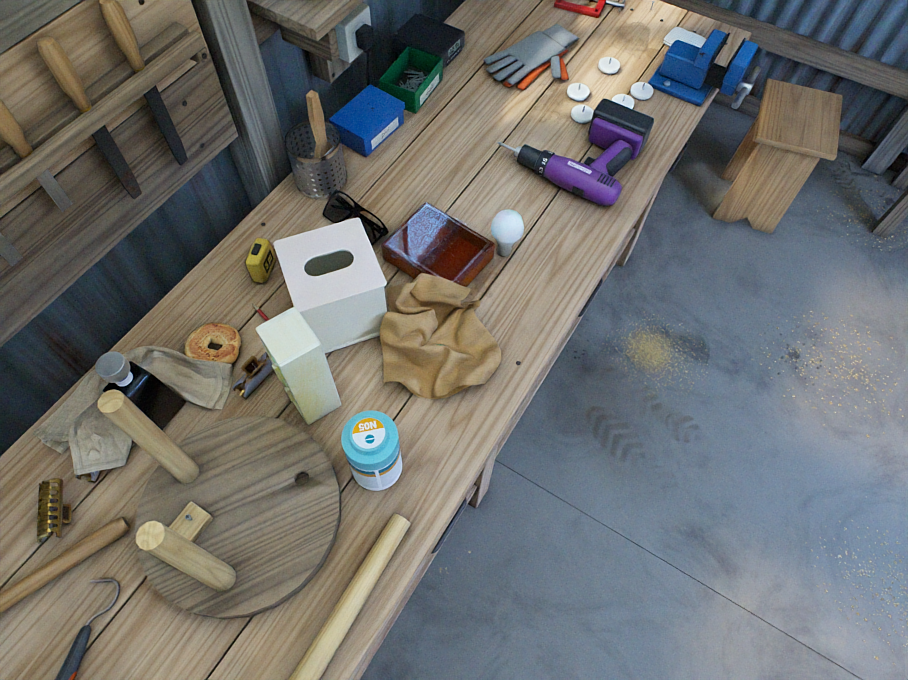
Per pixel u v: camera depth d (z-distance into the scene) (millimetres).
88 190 963
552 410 2023
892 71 2277
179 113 1042
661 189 2485
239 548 929
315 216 1276
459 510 1107
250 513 954
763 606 1745
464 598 1747
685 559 1804
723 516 1864
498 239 1160
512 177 1332
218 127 1132
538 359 1120
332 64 1365
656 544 1823
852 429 2001
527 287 1195
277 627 906
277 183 1350
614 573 1783
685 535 1836
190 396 1054
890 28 2231
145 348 1085
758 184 2222
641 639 1701
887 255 2336
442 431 1053
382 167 1342
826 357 2126
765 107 2105
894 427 2006
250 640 897
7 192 800
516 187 1318
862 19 2250
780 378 2086
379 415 920
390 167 1342
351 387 1091
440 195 1305
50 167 892
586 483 1908
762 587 1769
